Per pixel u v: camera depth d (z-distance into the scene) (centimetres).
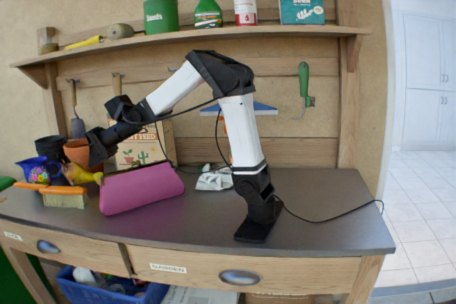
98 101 117.0
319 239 61.7
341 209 73.7
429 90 321.8
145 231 69.0
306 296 103.9
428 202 221.0
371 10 85.2
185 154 114.7
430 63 309.3
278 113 105.6
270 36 89.3
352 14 81.9
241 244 62.5
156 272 69.9
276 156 108.2
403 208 218.2
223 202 82.5
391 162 322.1
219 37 87.7
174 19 85.4
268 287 65.1
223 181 92.1
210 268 65.8
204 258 64.9
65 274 110.4
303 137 105.1
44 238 75.2
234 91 59.3
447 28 284.6
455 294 113.3
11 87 123.5
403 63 318.7
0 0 107.0
